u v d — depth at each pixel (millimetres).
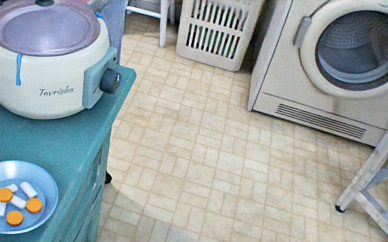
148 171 1479
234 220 1323
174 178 1457
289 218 1326
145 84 1857
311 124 1648
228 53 1903
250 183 1443
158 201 1380
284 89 1605
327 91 1480
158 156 1535
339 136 1639
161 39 2066
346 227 1292
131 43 2108
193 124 1671
